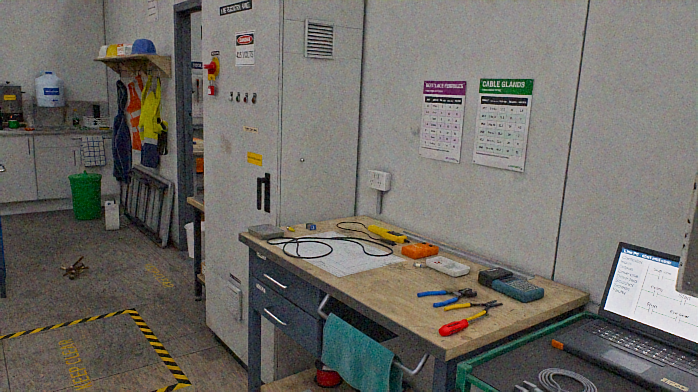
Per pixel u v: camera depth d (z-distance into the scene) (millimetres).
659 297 1272
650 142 1351
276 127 2076
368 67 2248
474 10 1768
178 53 4174
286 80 2057
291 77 2068
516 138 1672
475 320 1275
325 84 2172
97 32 6023
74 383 2488
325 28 2113
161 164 4758
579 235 1532
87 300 3428
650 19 1325
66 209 5782
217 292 2749
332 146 2254
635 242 1403
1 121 5329
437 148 1956
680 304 1235
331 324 1457
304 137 2158
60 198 5730
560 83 1538
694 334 1200
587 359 1187
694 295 775
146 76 4827
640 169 1377
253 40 2170
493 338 1244
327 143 2235
